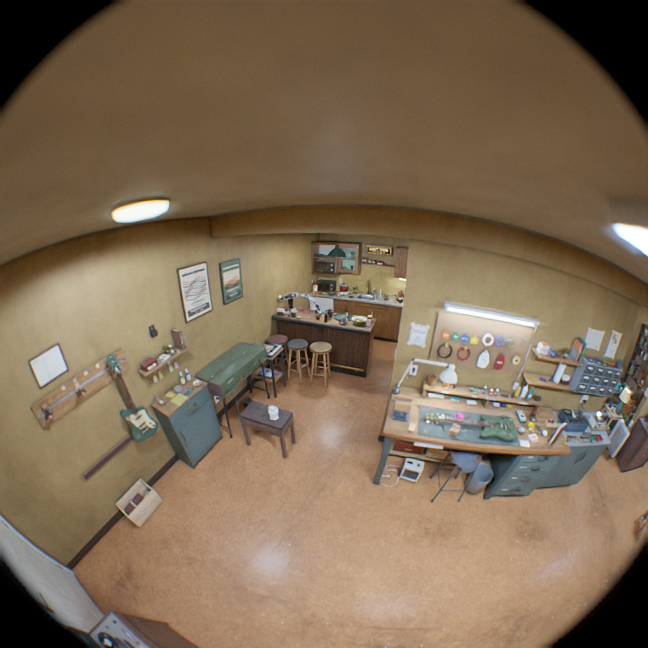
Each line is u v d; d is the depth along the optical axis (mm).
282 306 4502
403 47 100
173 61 93
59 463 976
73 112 78
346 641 735
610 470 1216
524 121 150
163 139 278
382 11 55
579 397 1610
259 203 1686
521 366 1857
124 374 1750
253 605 1039
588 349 1434
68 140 123
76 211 501
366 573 1364
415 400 2230
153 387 2091
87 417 1348
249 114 264
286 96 220
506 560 1084
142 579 943
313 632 833
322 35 96
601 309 1242
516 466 1568
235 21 63
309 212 2060
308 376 4188
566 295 1427
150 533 1453
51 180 193
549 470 1424
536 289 1563
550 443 1384
